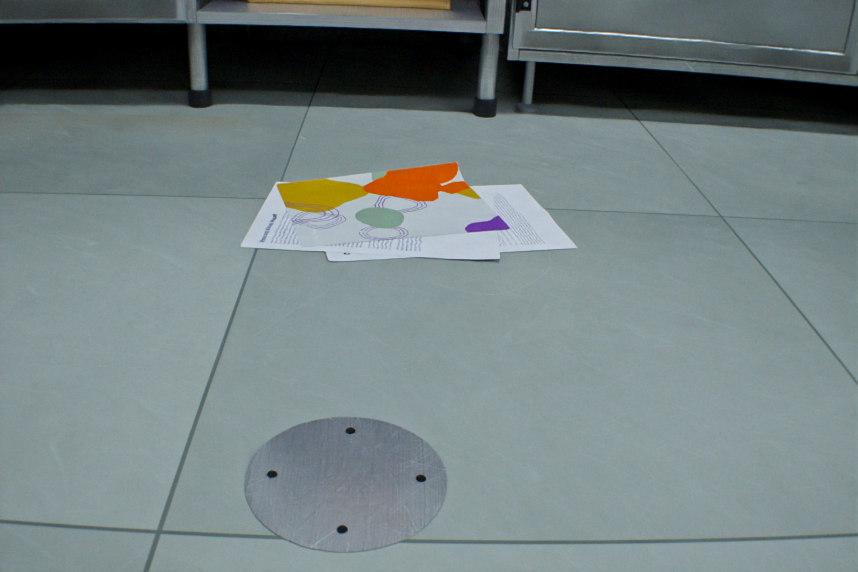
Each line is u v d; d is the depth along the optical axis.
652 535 0.569
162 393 0.689
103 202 1.044
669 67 1.442
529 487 0.610
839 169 1.328
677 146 1.376
